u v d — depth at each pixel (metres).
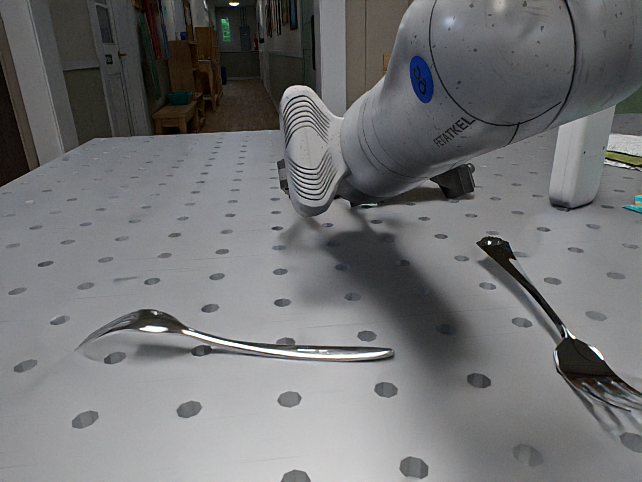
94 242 0.458
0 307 0.344
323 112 0.328
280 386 0.255
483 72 0.158
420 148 0.229
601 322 0.303
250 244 0.442
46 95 1.980
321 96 2.180
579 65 0.162
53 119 2.019
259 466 0.206
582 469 0.200
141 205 0.565
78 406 0.245
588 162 0.490
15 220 0.527
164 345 0.293
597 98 0.179
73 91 2.634
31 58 1.922
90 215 0.535
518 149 0.799
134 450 0.216
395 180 0.306
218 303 0.340
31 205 0.578
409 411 0.234
